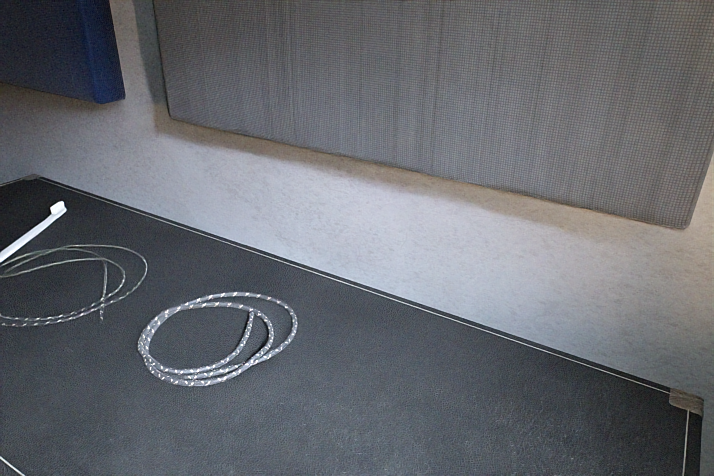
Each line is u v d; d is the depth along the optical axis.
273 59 0.587
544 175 0.482
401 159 0.553
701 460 0.563
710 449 0.553
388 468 0.423
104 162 0.915
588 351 0.583
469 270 0.622
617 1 0.403
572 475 0.421
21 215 0.821
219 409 0.475
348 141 0.578
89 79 0.769
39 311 0.601
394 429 0.459
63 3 0.734
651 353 0.547
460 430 0.459
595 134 0.446
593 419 0.473
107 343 0.553
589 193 0.468
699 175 0.421
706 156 0.414
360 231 0.683
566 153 0.465
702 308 0.505
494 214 0.579
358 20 0.517
